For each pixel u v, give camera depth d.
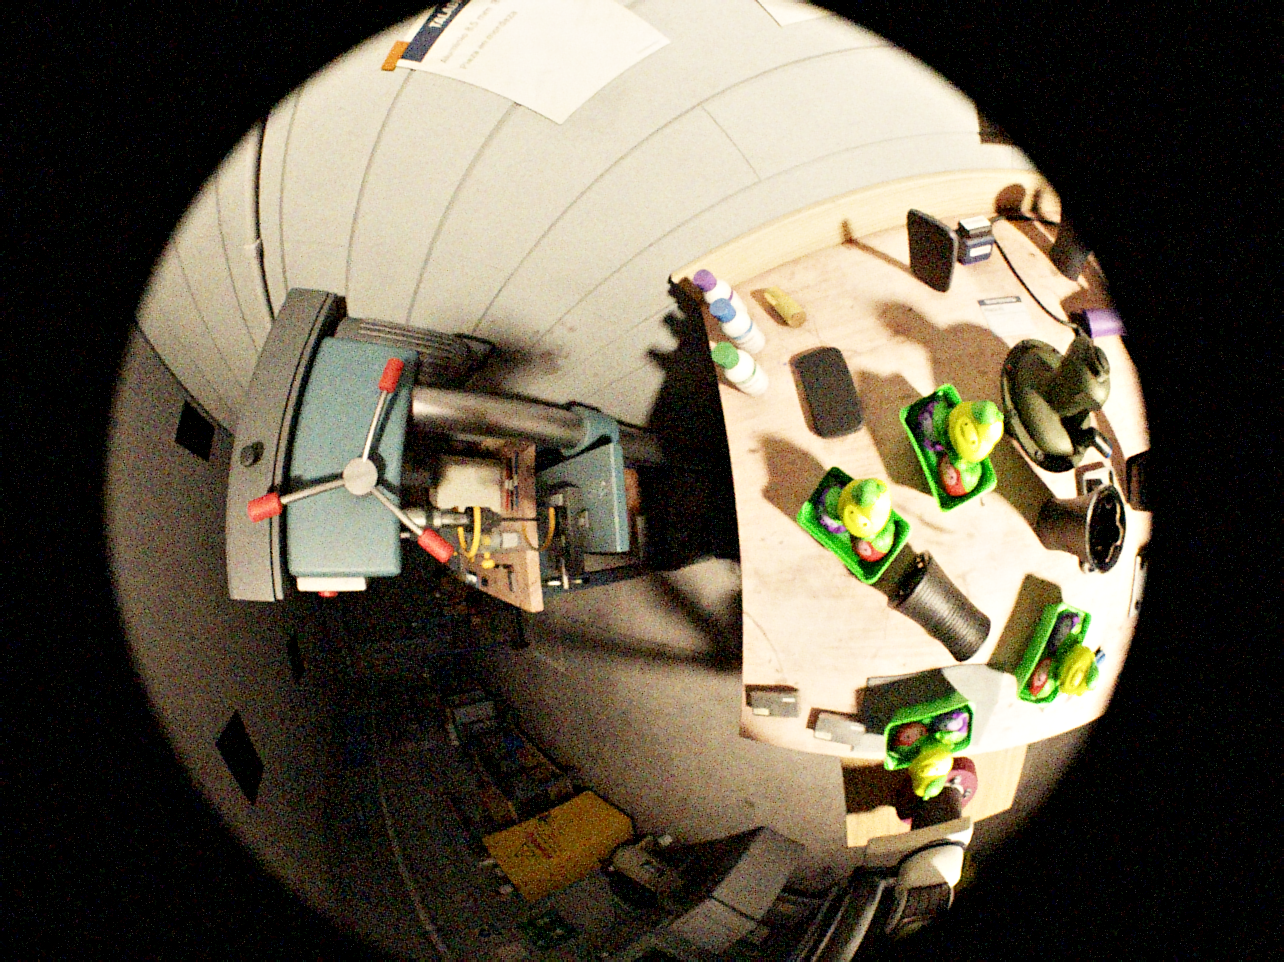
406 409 0.353
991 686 0.106
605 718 1.886
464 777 2.198
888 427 0.250
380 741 2.330
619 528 0.523
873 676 0.233
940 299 0.170
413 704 3.609
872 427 0.264
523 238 0.292
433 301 0.365
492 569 1.181
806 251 0.288
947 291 0.153
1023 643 0.087
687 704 1.403
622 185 0.226
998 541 0.142
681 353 0.634
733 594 1.291
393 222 0.191
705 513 1.387
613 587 1.871
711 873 0.951
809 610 0.310
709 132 0.143
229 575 0.120
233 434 0.426
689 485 1.500
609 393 0.826
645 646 1.653
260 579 0.158
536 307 0.444
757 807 0.955
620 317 0.499
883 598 0.244
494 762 2.562
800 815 0.768
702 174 0.205
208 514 0.616
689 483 1.501
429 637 5.294
